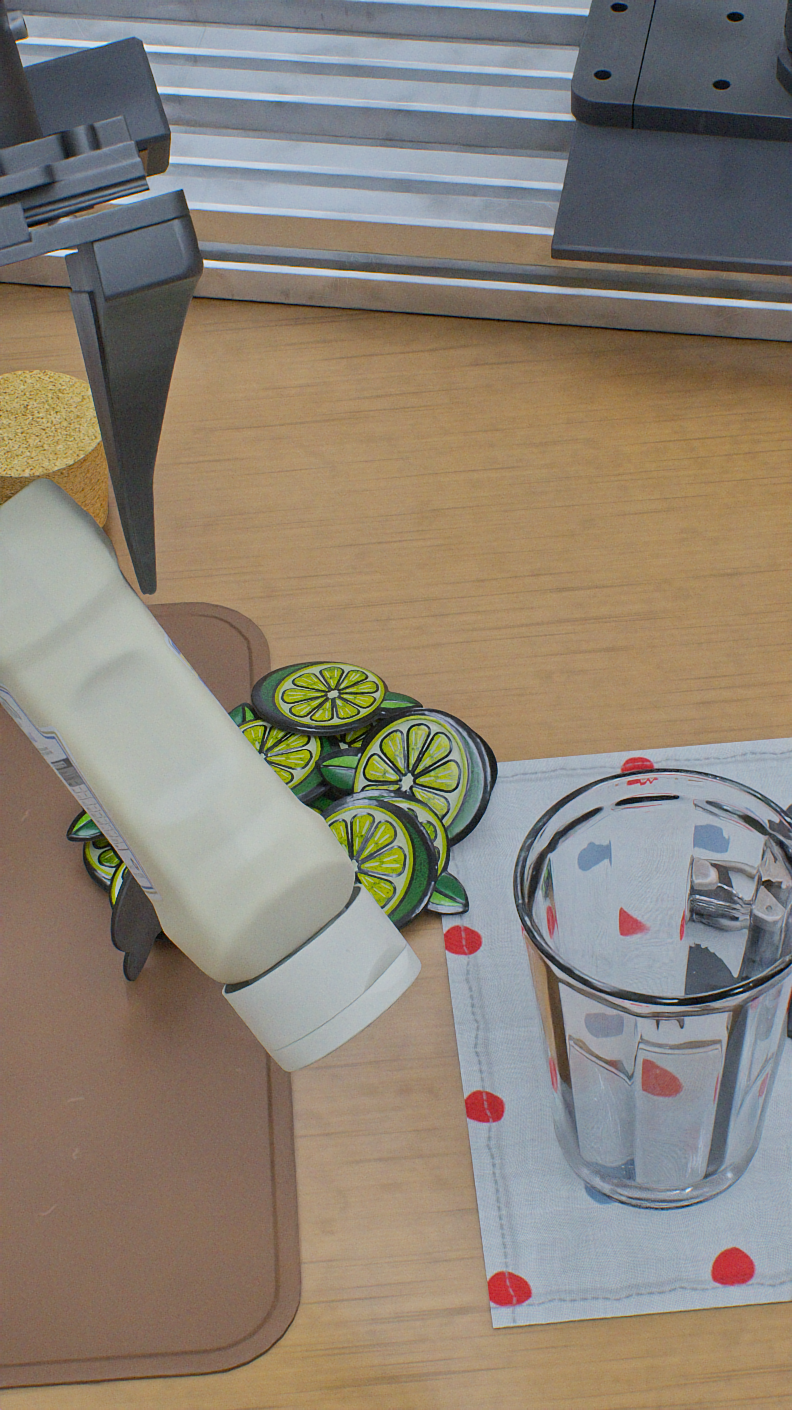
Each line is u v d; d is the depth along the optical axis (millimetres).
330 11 1149
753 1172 835
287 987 735
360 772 915
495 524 1010
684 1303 808
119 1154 844
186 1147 845
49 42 1131
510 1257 819
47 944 895
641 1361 797
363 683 955
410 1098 856
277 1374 798
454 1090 857
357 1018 736
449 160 1074
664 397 1049
